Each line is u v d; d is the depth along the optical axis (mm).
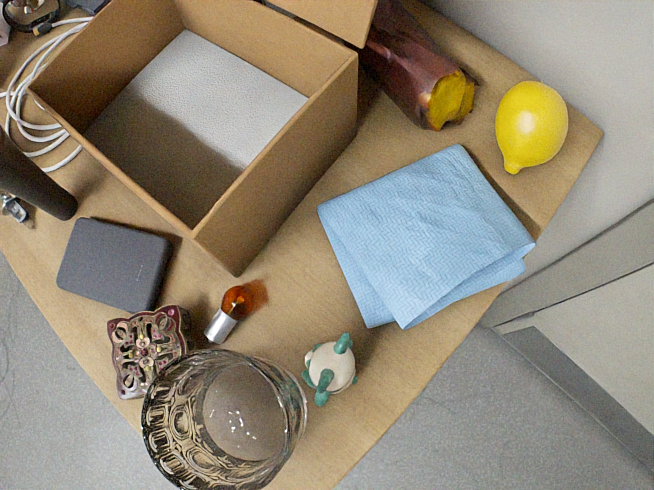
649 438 814
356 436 304
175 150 345
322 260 339
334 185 355
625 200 410
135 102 360
